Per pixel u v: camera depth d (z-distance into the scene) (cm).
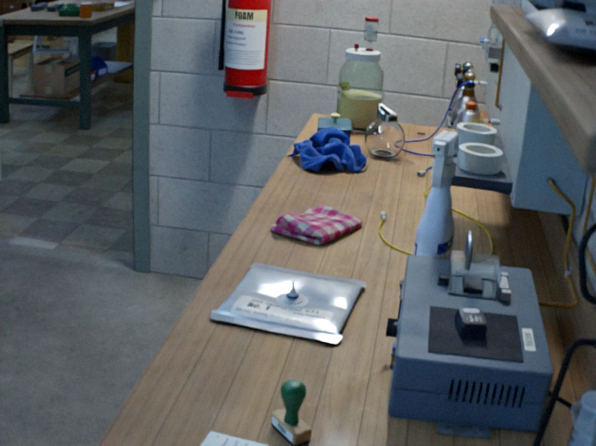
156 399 83.1
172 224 301.2
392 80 267.1
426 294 93.7
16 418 213.1
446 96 266.0
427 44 260.4
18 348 248.7
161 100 283.3
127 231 346.7
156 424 78.9
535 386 78.8
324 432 79.9
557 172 111.7
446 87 264.8
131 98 581.8
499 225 138.4
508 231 136.0
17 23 468.6
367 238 128.9
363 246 125.7
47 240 331.5
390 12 258.3
